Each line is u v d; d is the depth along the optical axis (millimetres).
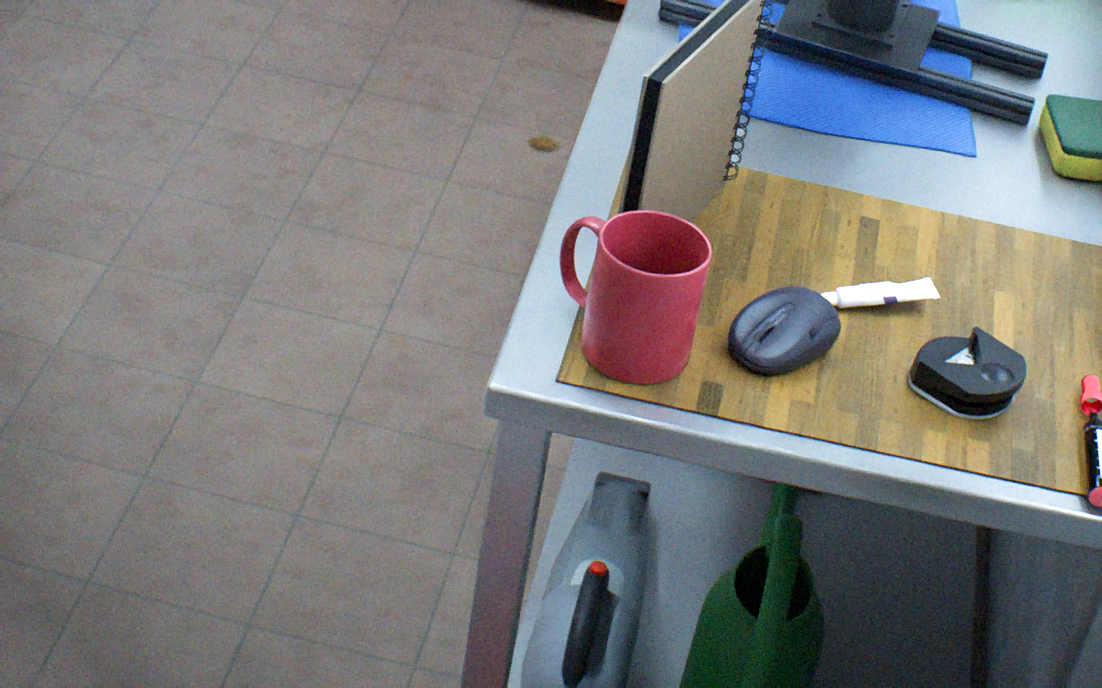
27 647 2240
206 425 2620
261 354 2762
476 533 2536
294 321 2836
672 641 2129
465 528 2541
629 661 2001
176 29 3449
